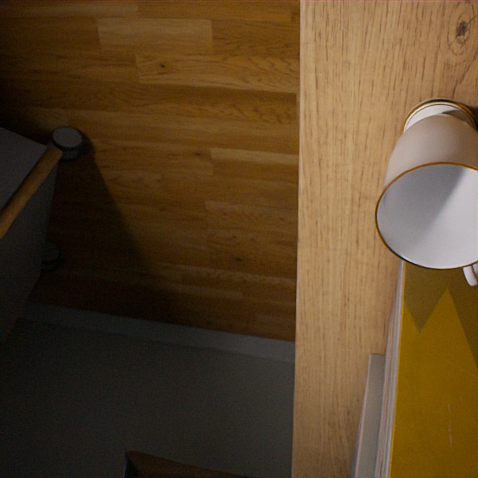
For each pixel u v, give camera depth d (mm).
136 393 1600
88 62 1266
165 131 1336
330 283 586
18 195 1198
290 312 1611
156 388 1609
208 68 1215
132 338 1736
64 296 1789
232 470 1428
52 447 1492
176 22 1165
